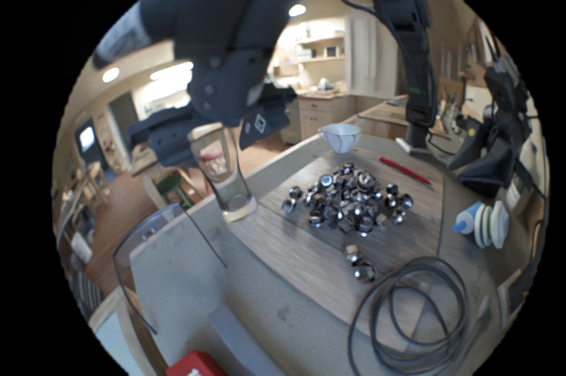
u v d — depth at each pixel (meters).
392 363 0.093
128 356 0.073
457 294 0.124
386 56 1.317
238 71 0.079
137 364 0.069
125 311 0.145
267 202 0.286
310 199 0.232
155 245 0.223
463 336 0.082
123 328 0.116
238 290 0.171
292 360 0.111
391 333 0.117
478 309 0.097
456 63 0.918
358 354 0.109
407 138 0.403
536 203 0.100
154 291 0.159
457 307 0.114
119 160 2.946
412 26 0.144
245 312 0.151
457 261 0.159
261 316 0.148
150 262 0.195
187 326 0.131
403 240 0.200
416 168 0.335
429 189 0.275
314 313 0.148
